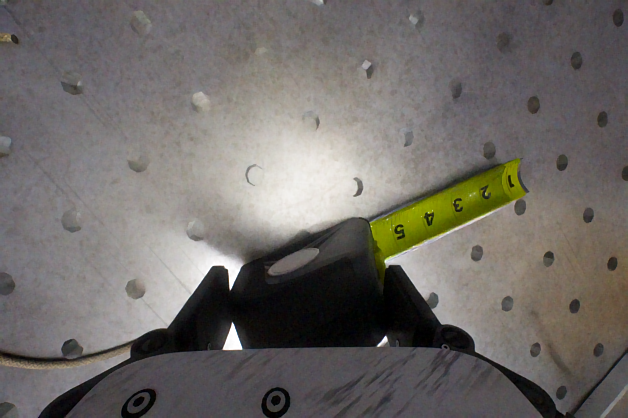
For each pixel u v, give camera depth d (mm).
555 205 214
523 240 212
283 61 168
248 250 174
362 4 173
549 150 209
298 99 171
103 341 163
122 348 162
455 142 194
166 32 155
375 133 182
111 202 157
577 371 234
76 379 163
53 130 149
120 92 153
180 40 156
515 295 215
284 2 165
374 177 185
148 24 163
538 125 205
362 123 180
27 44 143
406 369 55
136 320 166
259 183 183
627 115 219
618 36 211
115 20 150
